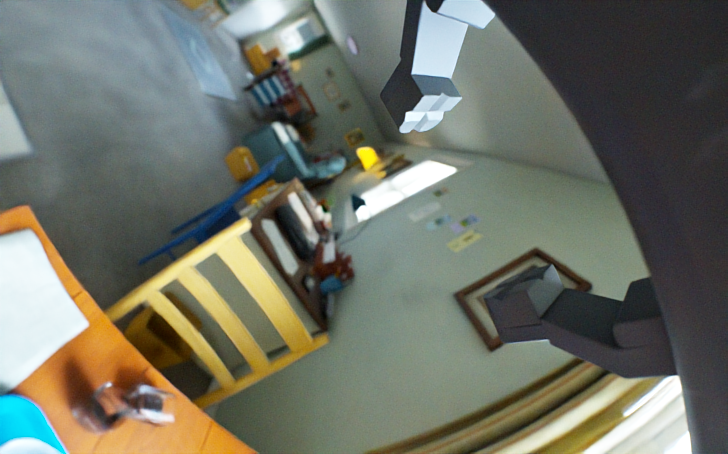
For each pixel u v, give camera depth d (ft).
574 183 4.009
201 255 1.883
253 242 3.365
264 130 9.577
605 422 1.235
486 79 5.298
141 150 4.763
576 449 1.212
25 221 0.778
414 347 2.924
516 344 2.306
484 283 3.180
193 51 9.432
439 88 0.247
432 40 0.221
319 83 22.324
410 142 15.597
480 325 2.640
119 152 4.106
